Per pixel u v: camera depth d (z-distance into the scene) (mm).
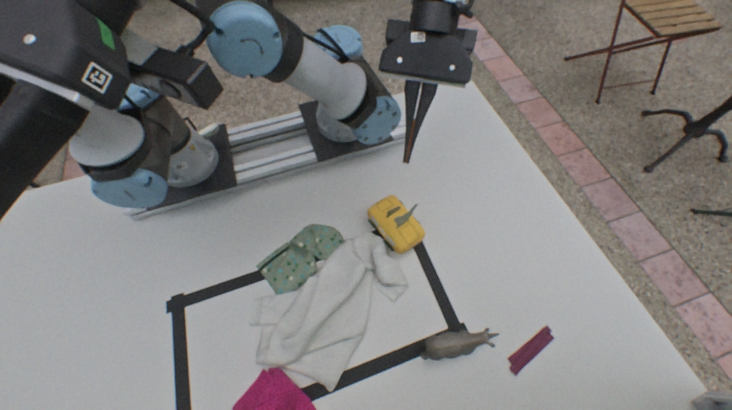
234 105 1950
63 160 1750
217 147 680
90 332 543
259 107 1942
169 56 239
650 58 2154
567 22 2356
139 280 587
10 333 543
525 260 603
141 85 263
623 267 1445
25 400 495
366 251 601
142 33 2307
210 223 643
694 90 2002
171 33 2306
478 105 802
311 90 416
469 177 695
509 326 546
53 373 513
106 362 520
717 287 1399
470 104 803
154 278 588
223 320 552
